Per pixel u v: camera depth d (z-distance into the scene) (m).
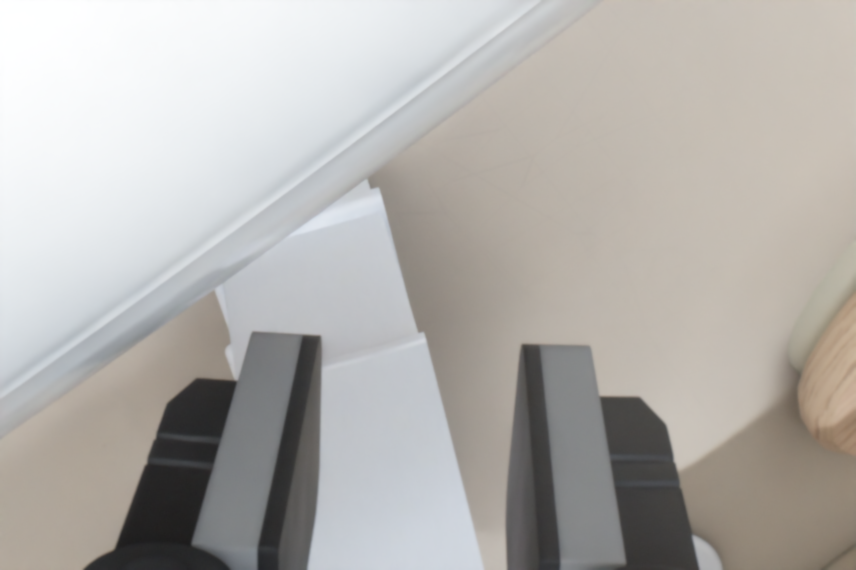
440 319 0.367
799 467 0.414
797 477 0.416
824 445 0.367
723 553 0.428
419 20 0.070
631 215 0.360
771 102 0.351
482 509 0.401
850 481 0.422
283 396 0.119
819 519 0.428
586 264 0.365
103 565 0.094
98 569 0.093
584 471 0.107
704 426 0.399
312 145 0.075
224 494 0.104
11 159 0.065
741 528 0.423
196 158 0.070
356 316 0.293
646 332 0.379
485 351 0.374
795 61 0.346
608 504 0.102
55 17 0.061
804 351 0.380
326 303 0.300
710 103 0.348
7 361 0.078
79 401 0.365
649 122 0.348
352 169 0.082
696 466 0.406
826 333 0.366
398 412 0.282
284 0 0.064
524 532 0.110
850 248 0.375
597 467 0.107
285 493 0.105
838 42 0.346
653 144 0.351
